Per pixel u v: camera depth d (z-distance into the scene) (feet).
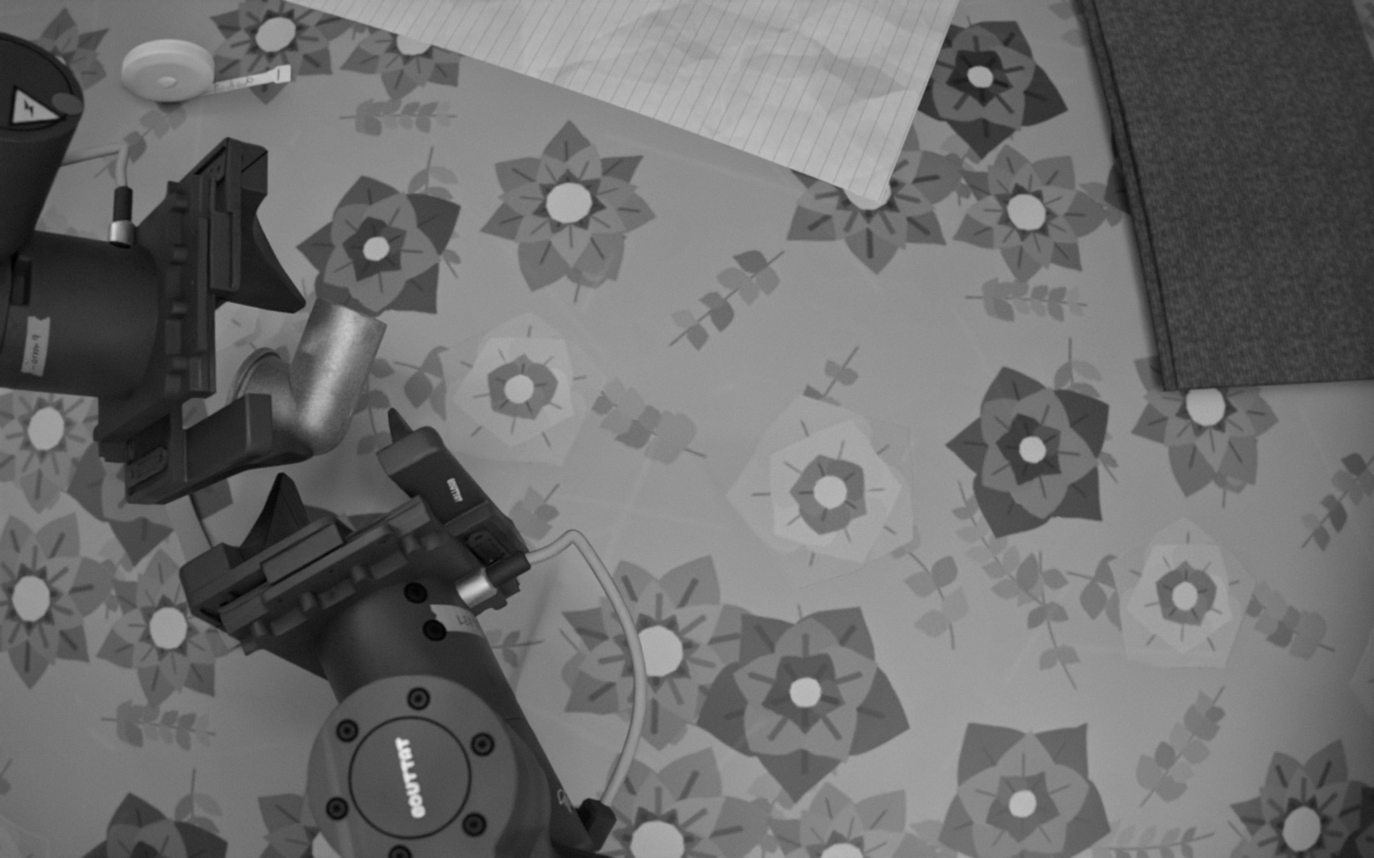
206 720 1.746
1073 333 1.910
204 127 2.001
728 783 1.734
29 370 1.150
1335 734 1.742
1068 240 1.952
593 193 1.965
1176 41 2.002
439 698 0.973
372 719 0.967
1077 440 1.866
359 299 1.918
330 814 0.929
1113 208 1.968
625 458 1.855
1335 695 1.759
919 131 1.999
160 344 1.223
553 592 1.803
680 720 1.757
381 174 1.974
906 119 2.004
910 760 1.742
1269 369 1.848
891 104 2.011
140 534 1.818
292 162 1.981
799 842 1.711
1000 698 1.765
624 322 1.909
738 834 1.714
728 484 1.846
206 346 1.199
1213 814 1.714
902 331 1.909
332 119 2.002
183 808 1.710
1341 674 1.767
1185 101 1.966
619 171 1.975
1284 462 1.858
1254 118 1.960
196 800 1.714
